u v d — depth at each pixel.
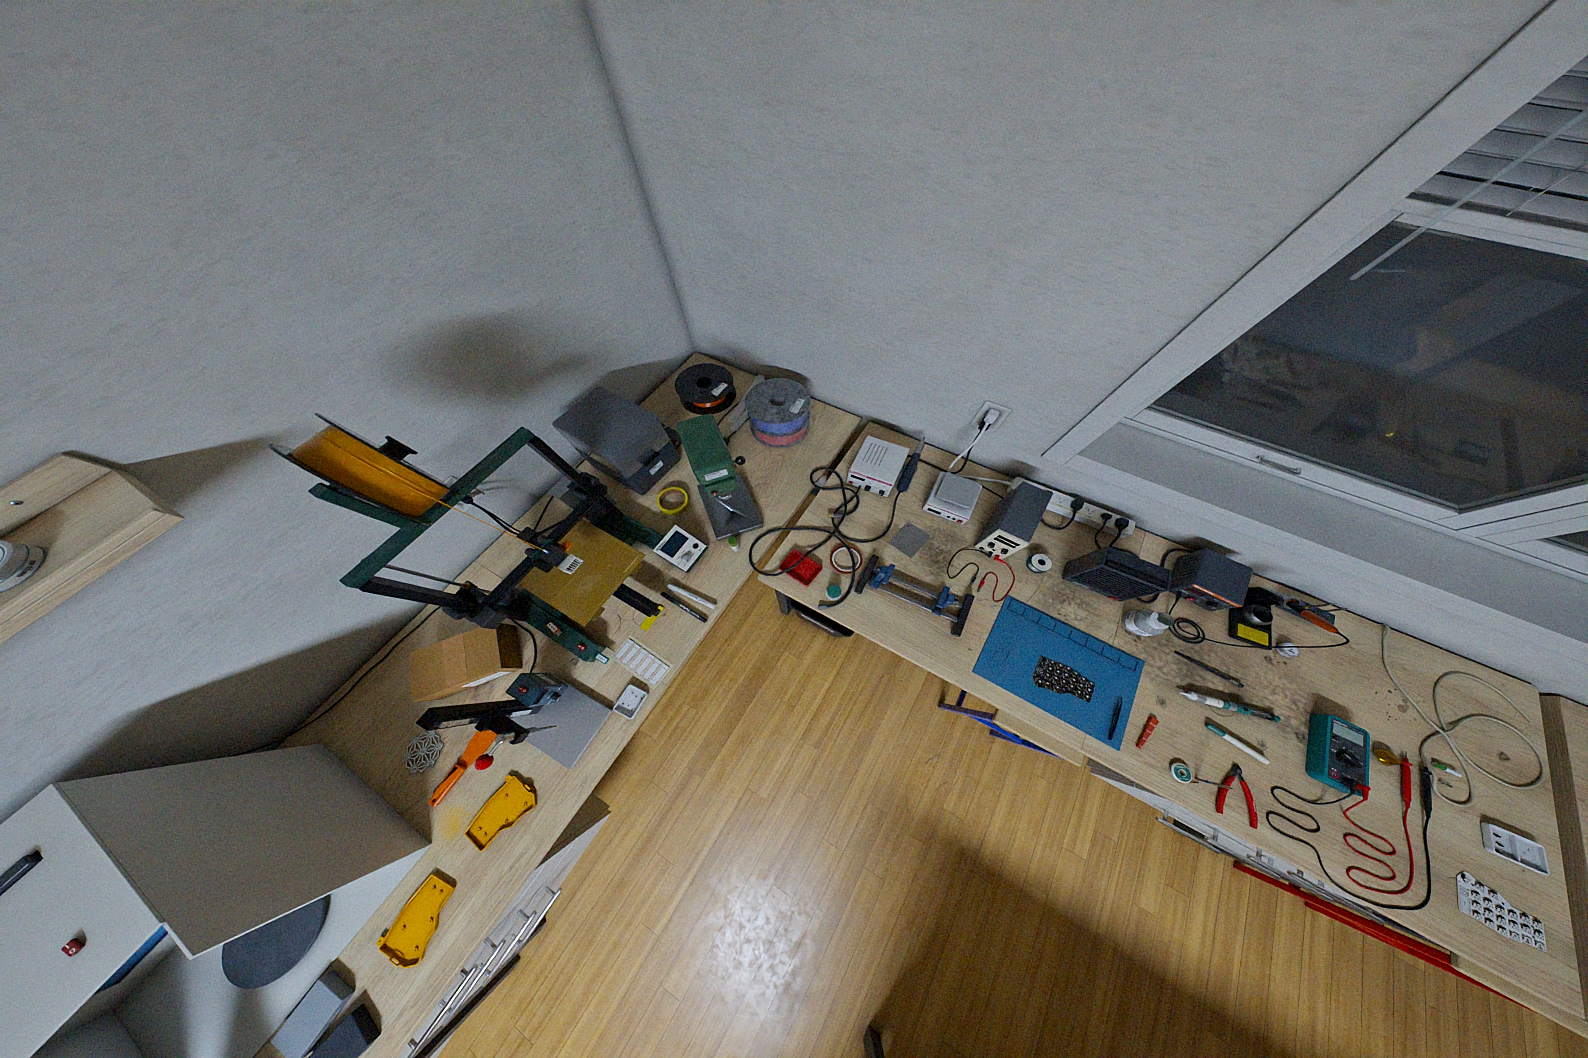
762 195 0.880
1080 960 1.318
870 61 0.615
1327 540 0.927
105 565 0.505
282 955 0.774
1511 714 0.932
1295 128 0.482
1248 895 1.381
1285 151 0.499
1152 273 0.664
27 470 0.512
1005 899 1.389
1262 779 0.886
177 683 0.745
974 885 1.407
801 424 1.267
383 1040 0.735
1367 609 1.019
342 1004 0.747
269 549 0.758
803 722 1.646
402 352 0.775
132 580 0.634
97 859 0.566
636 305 1.189
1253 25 0.440
